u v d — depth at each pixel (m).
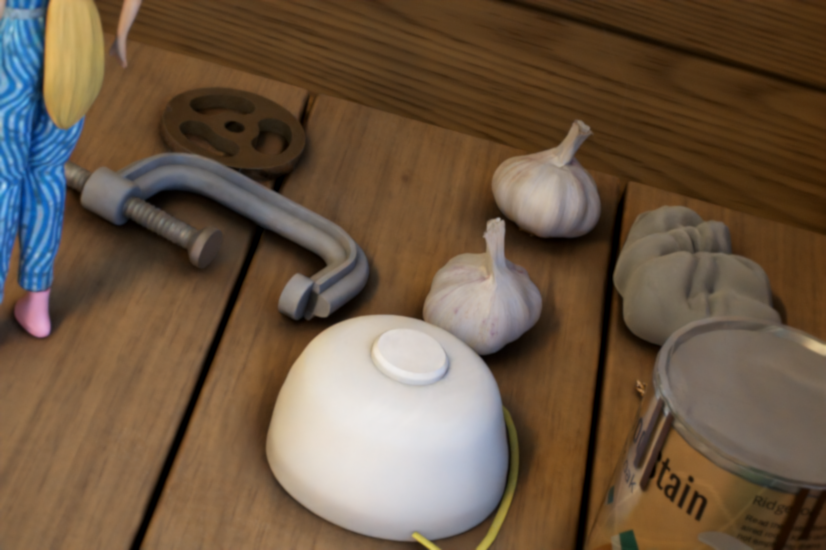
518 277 1.022
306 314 1.017
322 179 1.129
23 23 0.855
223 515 0.894
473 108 1.259
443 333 0.947
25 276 0.943
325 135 1.167
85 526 0.869
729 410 0.830
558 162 1.115
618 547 0.863
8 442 0.899
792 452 0.818
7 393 0.925
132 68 1.175
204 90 1.157
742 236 1.186
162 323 0.993
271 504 0.907
